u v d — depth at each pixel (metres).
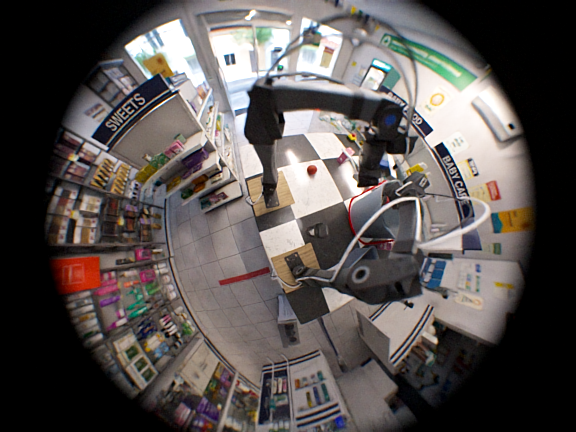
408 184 0.173
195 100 0.555
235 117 1.830
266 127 0.141
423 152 0.375
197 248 1.118
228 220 1.277
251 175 0.554
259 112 0.110
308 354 0.789
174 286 0.775
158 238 0.898
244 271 1.149
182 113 0.251
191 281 0.965
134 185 0.491
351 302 1.142
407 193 0.161
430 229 0.432
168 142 0.327
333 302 0.432
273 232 0.498
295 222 0.519
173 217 1.146
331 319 1.049
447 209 0.291
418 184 0.148
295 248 0.491
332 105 0.095
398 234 0.126
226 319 0.893
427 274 0.955
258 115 0.115
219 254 1.155
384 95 0.062
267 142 0.180
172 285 0.760
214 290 1.005
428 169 0.388
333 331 0.977
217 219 1.260
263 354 0.746
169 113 0.197
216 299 0.969
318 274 0.258
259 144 0.184
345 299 0.439
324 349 0.846
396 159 0.553
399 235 0.122
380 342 0.404
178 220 1.154
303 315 0.401
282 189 0.540
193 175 0.597
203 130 0.440
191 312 0.753
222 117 1.191
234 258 1.174
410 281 0.075
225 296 1.010
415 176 0.157
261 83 0.069
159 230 0.933
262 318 0.987
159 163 0.310
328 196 0.570
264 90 0.076
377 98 0.061
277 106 0.106
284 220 0.516
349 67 1.077
